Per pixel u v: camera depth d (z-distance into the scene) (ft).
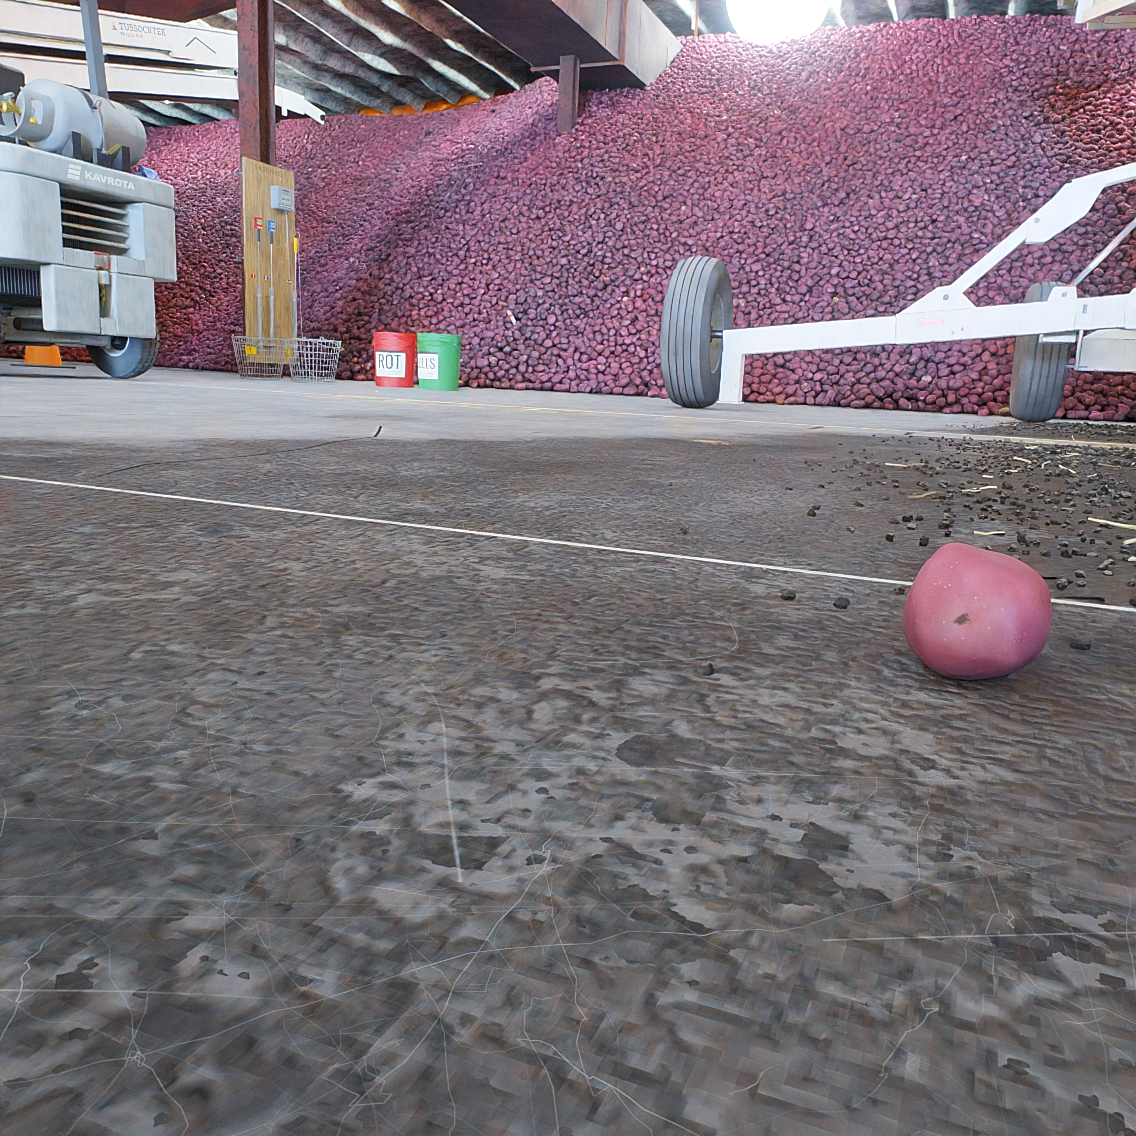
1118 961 0.786
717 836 0.965
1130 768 1.201
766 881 0.883
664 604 1.957
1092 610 2.102
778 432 9.564
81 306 15.342
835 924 0.818
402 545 2.483
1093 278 26.812
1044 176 32.162
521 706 1.315
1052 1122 0.608
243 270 26.634
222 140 61.939
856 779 1.124
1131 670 1.646
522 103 48.900
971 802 1.077
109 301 15.952
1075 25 42.486
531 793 1.043
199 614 1.707
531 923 0.797
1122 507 4.087
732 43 49.059
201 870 0.855
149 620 1.653
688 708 1.340
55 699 1.257
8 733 1.139
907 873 0.911
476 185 39.496
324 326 32.742
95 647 1.487
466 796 1.028
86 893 0.810
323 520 2.809
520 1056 0.642
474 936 0.775
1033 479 5.288
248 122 25.825
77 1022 0.655
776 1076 0.635
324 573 2.091
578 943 0.772
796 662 1.590
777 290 30.526
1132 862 0.956
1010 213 30.756
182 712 1.232
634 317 30.321
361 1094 0.602
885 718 1.339
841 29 47.633
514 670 1.473
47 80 14.970
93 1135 0.562
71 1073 0.609
